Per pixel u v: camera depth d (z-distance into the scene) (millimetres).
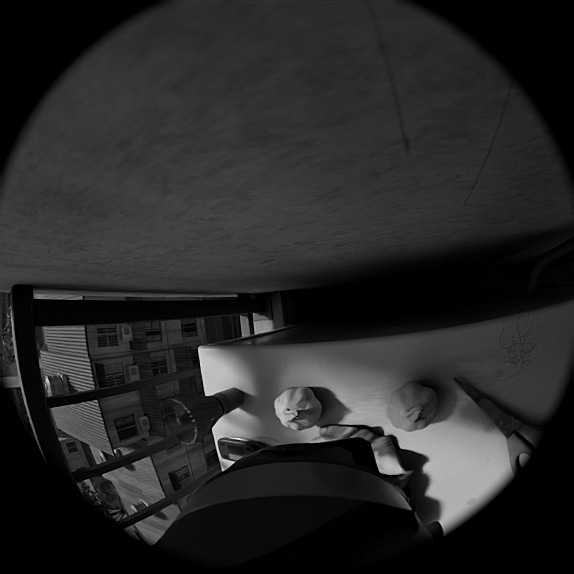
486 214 151
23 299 185
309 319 811
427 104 52
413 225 173
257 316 666
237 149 71
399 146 74
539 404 162
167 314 397
